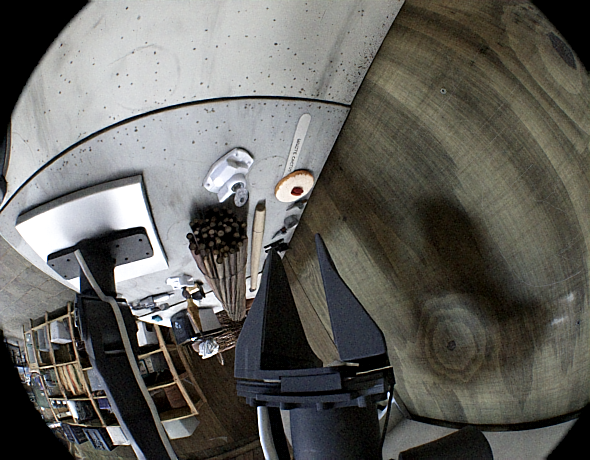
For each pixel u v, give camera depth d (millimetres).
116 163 113
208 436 1220
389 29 119
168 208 213
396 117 181
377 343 67
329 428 62
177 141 148
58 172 55
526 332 92
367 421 66
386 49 141
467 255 161
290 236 527
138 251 202
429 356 230
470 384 158
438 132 148
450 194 162
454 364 187
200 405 1320
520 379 82
